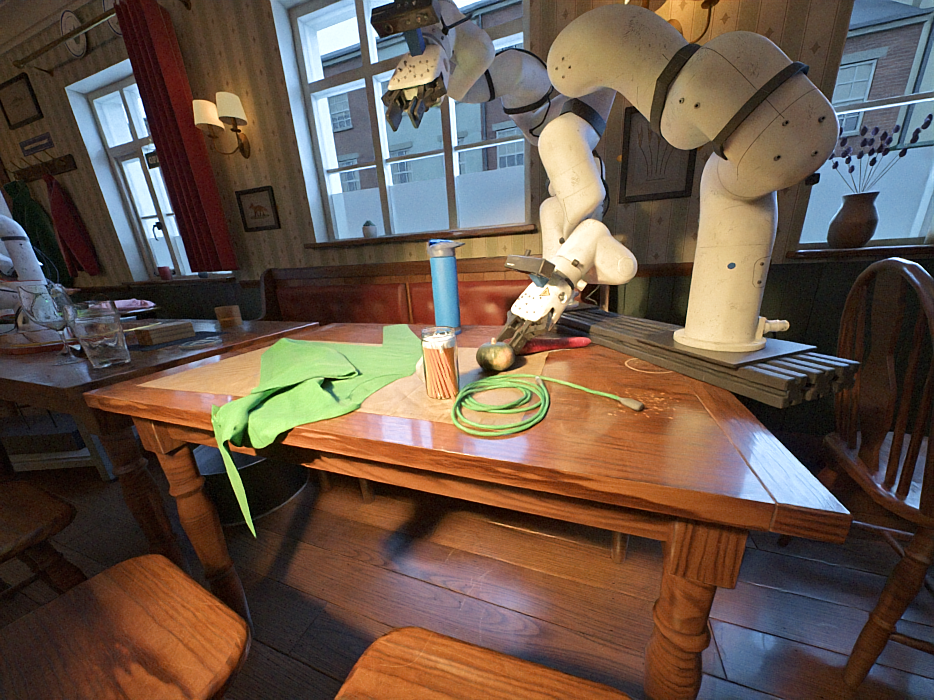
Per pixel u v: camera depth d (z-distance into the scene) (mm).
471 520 1187
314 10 1619
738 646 773
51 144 2449
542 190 1414
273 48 1636
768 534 1064
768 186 389
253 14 1619
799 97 346
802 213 1154
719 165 442
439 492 448
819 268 1182
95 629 470
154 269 2688
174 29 1732
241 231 2070
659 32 417
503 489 410
